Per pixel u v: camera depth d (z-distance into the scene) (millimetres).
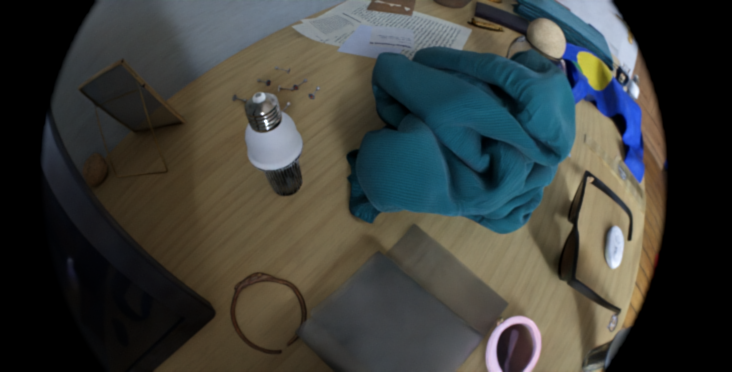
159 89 385
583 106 374
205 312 200
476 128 206
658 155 1252
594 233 245
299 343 205
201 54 416
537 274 229
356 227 264
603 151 310
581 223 254
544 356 180
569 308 203
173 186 290
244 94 373
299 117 343
